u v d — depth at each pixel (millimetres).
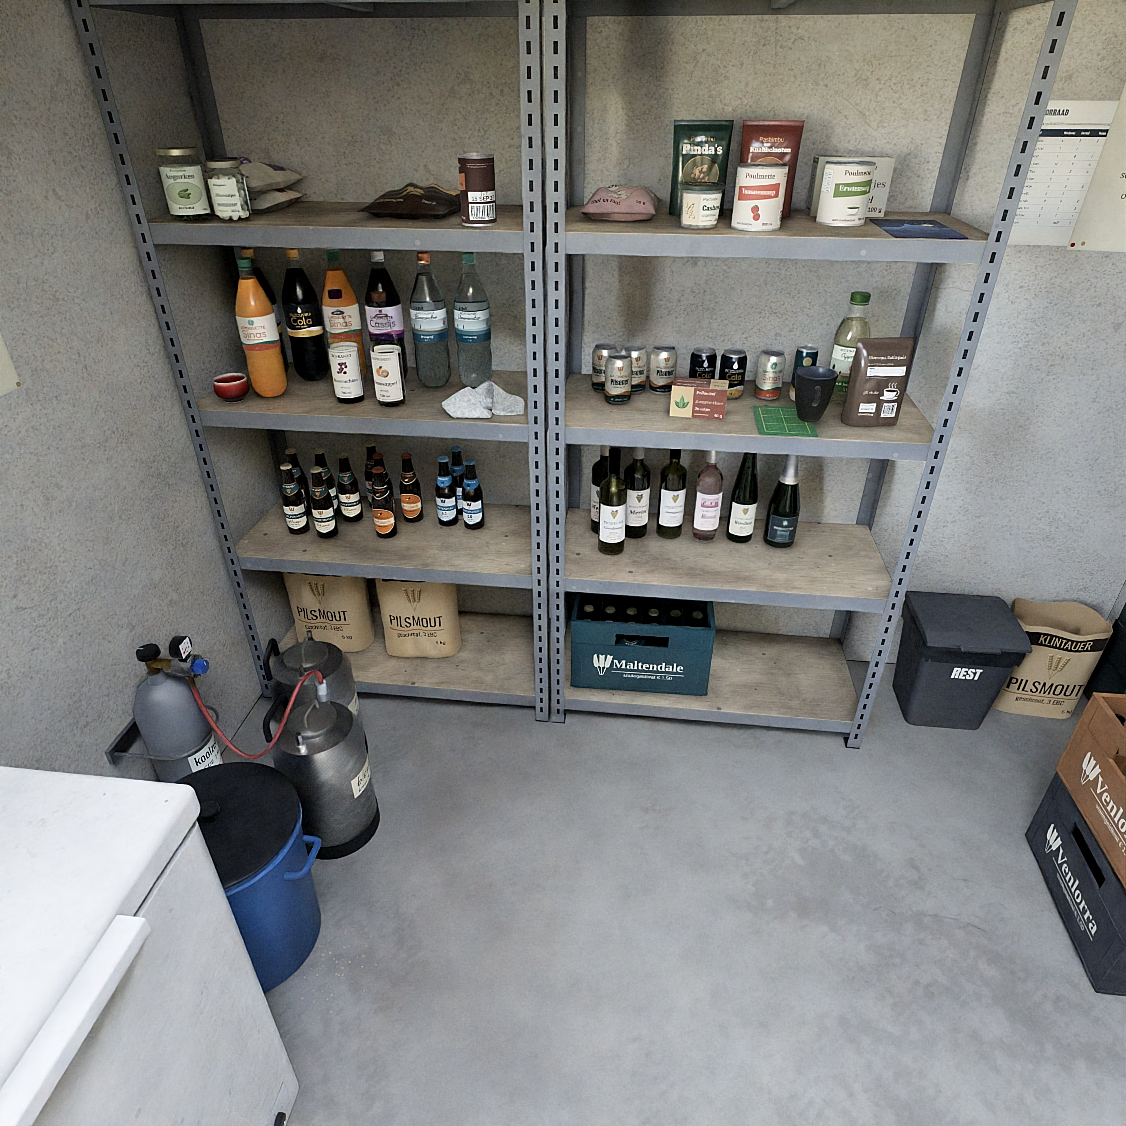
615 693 2257
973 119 1672
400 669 2348
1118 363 1950
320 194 1963
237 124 1898
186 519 1946
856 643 2505
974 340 1573
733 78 1726
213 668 2116
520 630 2516
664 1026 1556
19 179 1376
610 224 1640
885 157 1676
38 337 1442
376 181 1930
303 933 1631
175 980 994
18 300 1391
